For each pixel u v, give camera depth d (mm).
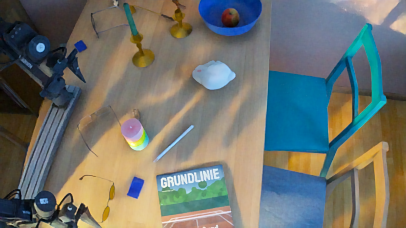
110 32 1318
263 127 1145
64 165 1083
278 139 1457
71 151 1104
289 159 1903
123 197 1043
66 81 1221
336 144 1401
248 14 1323
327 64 1856
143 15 1354
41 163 1052
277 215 1327
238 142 1122
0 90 1873
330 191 1445
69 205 801
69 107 1140
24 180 1031
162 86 1207
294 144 1449
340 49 1722
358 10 1442
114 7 1381
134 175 1073
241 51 1272
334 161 1900
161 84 1211
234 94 1195
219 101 1183
